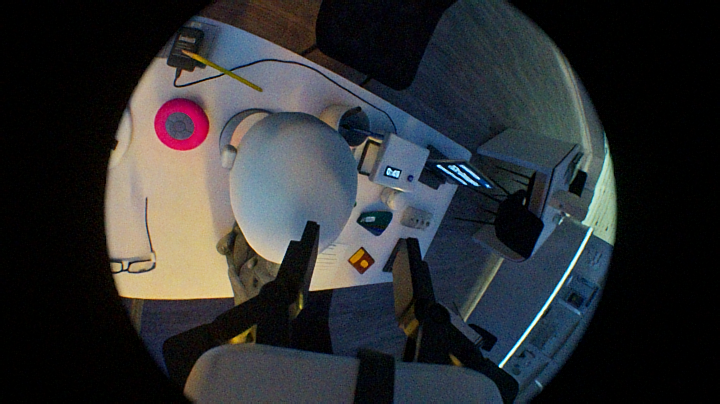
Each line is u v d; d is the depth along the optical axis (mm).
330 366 61
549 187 1689
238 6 808
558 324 5981
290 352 63
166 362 65
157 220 398
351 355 2547
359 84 1263
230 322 81
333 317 2045
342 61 765
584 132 4290
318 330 1193
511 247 1932
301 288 100
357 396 54
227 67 362
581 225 2917
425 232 903
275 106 434
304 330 1171
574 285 6681
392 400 55
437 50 1432
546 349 6089
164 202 394
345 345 2375
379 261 822
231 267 390
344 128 503
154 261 390
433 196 831
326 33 659
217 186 438
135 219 373
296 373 58
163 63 302
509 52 1829
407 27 797
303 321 1176
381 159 476
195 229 446
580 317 5237
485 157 2211
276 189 178
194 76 340
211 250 483
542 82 2361
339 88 486
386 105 566
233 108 396
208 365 54
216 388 50
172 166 379
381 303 2382
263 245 203
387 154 476
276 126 199
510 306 3577
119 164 322
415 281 105
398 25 778
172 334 1258
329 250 668
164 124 307
